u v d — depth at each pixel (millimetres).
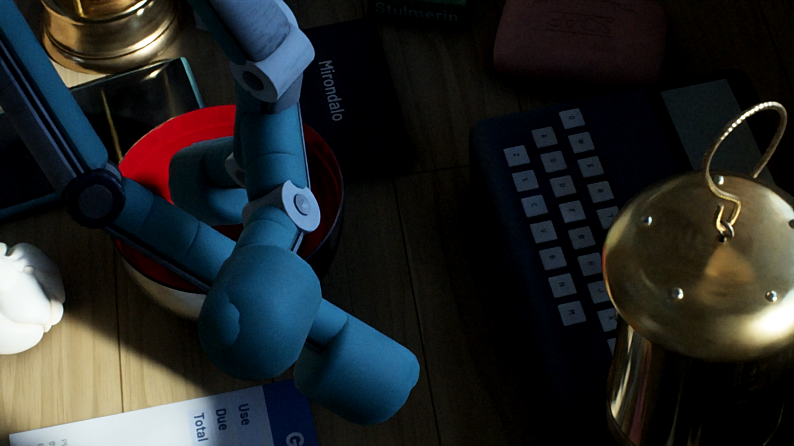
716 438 635
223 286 366
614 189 831
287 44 386
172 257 411
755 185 607
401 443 818
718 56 955
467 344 849
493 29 975
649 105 862
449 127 933
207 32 985
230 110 856
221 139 454
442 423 823
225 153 440
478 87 949
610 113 860
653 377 619
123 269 887
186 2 1000
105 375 849
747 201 601
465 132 930
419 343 851
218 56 973
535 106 939
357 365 425
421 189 908
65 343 861
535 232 816
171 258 411
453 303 864
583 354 776
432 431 821
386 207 902
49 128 394
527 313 801
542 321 790
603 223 818
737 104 859
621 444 670
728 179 609
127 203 405
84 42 959
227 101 952
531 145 850
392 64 962
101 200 402
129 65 968
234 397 837
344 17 986
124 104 942
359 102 924
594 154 845
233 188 447
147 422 831
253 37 379
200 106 939
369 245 888
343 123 915
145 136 845
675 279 584
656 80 923
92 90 950
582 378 769
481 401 829
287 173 393
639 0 948
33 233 904
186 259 412
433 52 966
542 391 805
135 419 832
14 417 836
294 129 401
